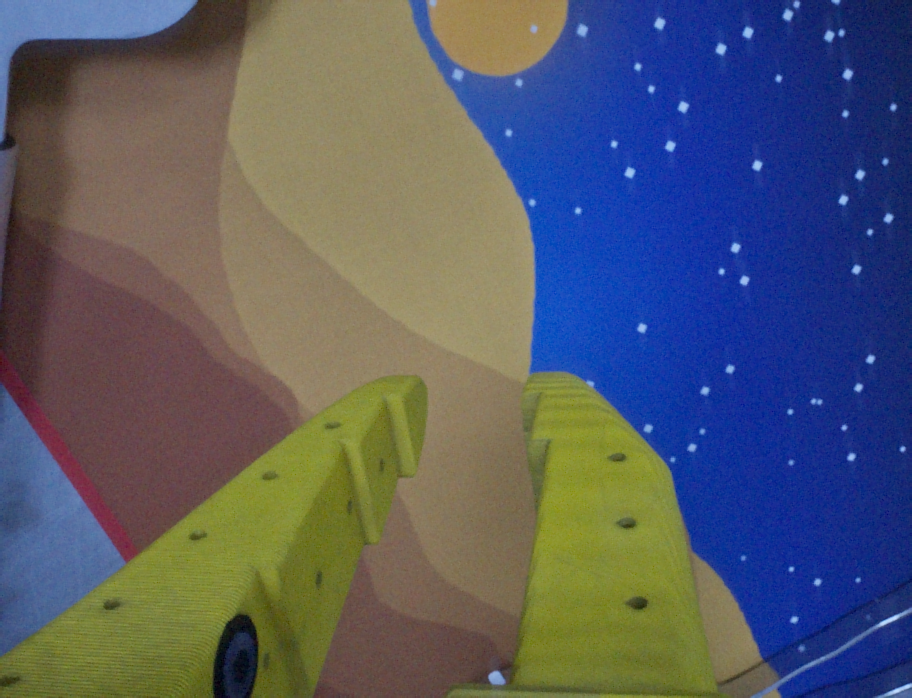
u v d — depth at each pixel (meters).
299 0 0.178
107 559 0.218
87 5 0.156
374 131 0.189
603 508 0.091
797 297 0.222
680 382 0.225
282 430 0.210
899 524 0.255
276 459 0.104
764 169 0.209
